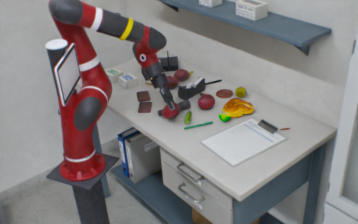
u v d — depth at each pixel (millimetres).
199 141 1840
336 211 1608
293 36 1654
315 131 1862
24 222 2690
